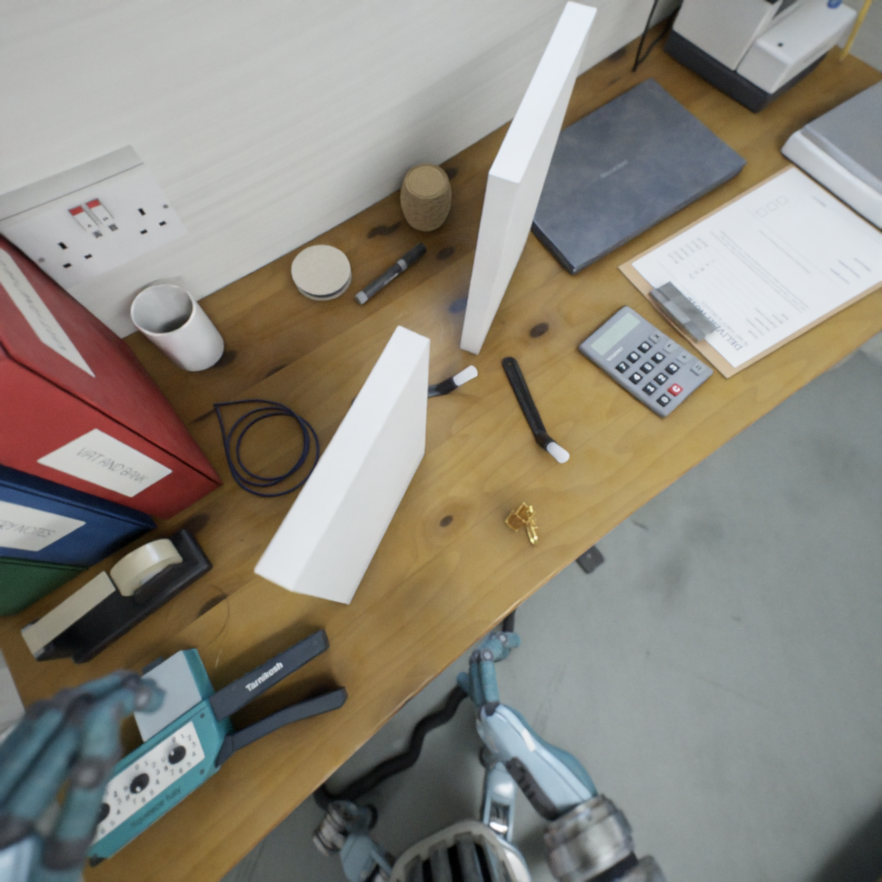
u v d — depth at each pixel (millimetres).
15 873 236
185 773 521
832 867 1291
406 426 465
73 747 254
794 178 831
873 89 833
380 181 809
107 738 249
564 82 494
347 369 723
